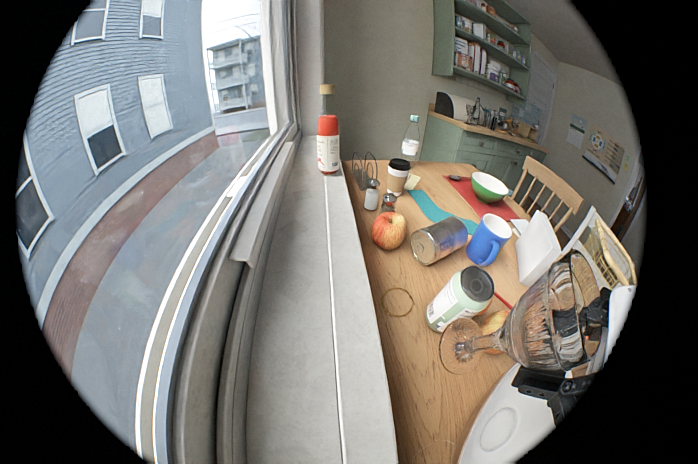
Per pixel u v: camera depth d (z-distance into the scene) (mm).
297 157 476
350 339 138
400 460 61
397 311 263
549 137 1315
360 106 1341
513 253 321
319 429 70
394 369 186
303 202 309
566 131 960
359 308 163
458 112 1042
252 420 70
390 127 1455
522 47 656
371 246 383
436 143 1303
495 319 169
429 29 899
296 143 505
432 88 1227
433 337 216
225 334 108
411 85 1224
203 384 61
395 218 359
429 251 309
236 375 89
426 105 1325
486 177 526
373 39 1000
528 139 996
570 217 1070
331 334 142
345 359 122
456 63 881
